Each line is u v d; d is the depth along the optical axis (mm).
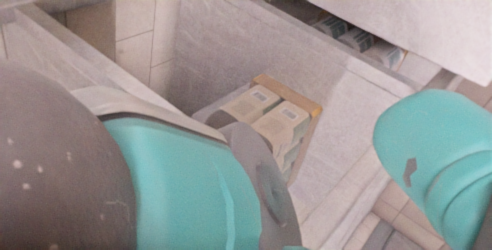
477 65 622
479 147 87
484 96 1486
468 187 82
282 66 786
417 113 100
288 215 62
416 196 96
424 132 95
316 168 837
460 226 82
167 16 899
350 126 746
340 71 713
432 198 88
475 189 81
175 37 961
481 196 80
